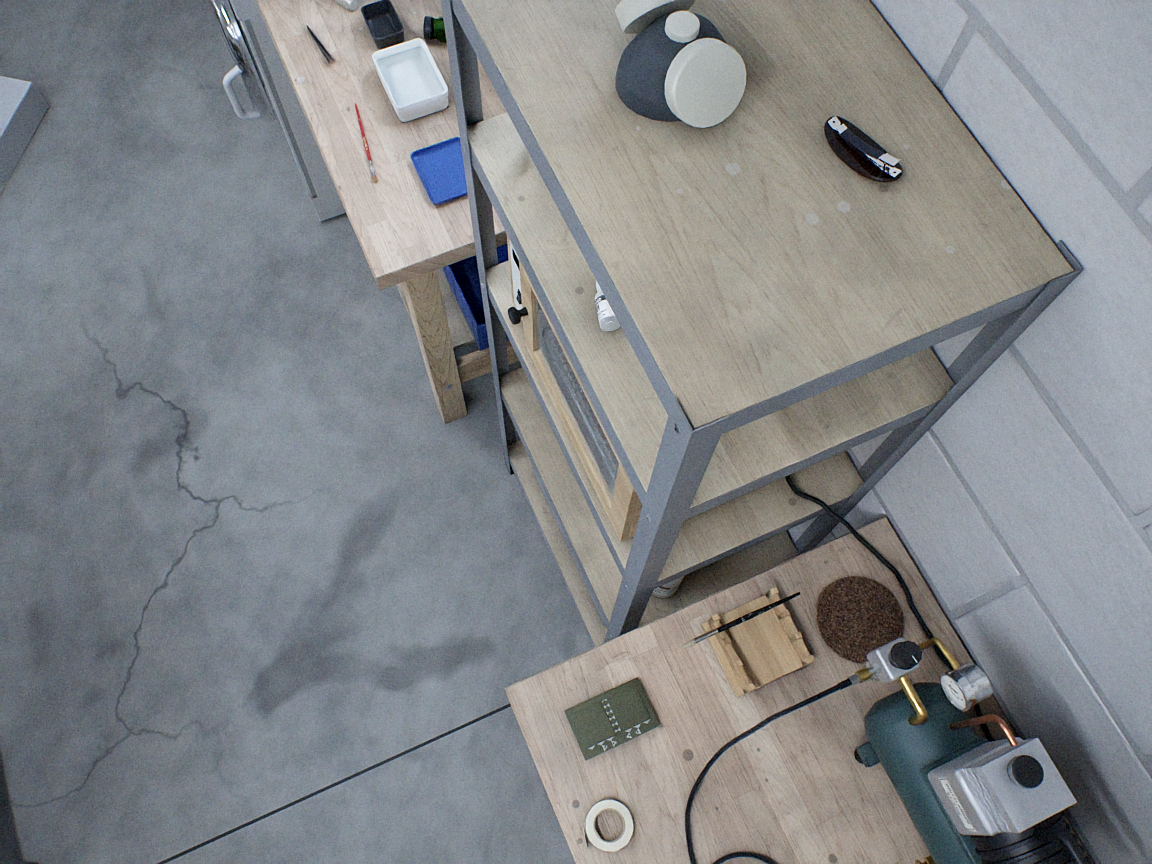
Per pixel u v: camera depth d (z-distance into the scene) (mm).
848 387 1068
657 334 802
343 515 2296
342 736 2098
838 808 1213
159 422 2386
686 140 881
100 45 2863
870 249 837
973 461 1107
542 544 2274
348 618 2200
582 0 948
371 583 2232
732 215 849
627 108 895
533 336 1371
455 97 1149
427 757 2083
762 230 844
